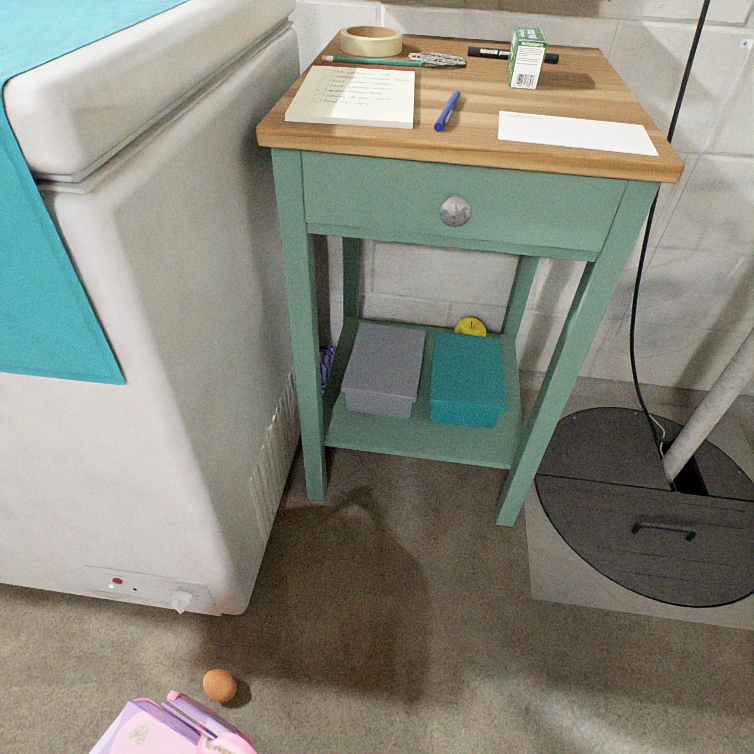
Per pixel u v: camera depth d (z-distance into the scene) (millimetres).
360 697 838
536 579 992
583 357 736
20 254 388
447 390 1013
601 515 1100
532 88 684
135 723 468
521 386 1367
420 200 598
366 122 562
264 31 651
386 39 762
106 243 387
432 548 1029
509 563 1012
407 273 1244
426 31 899
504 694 849
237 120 593
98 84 352
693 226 1075
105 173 381
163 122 459
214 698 804
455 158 548
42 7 463
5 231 375
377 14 893
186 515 653
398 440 1017
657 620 945
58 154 333
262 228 727
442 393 1007
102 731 793
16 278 405
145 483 613
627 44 875
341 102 597
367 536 1042
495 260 1190
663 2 831
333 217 627
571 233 602
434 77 711
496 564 1010
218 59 527
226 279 617
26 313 431
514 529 1066
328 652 885
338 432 1026
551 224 597
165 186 452
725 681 876
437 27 893
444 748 794
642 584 994
